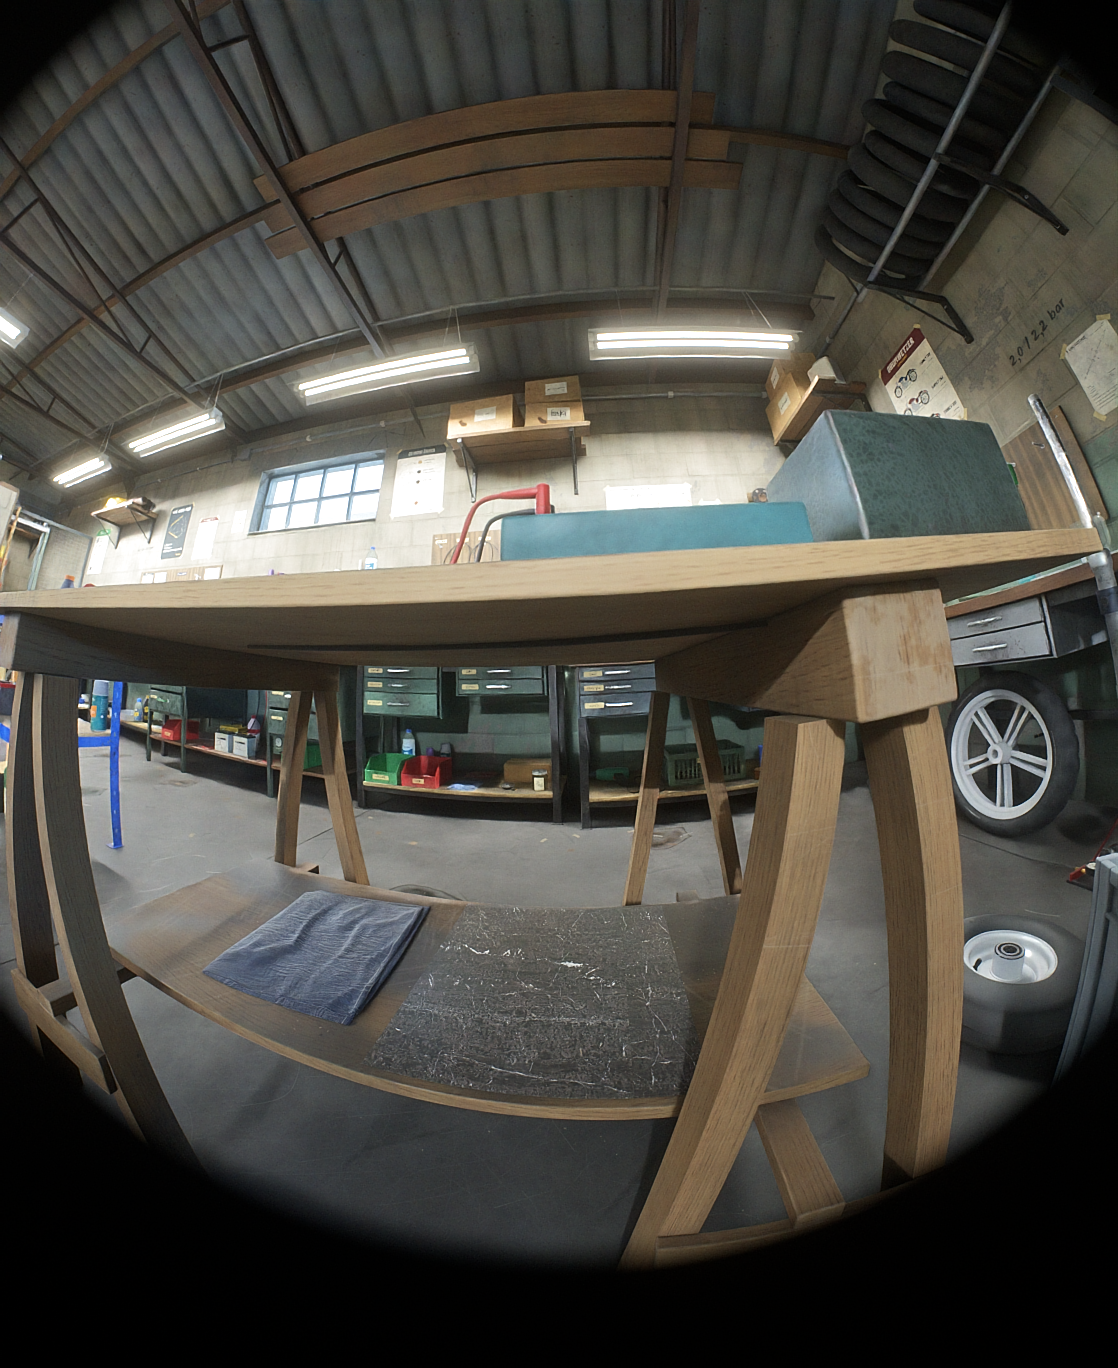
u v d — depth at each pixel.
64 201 1.030
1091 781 0.655
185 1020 0.308
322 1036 0.231
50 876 0.172
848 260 1.303
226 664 0.561
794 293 2.125
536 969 0.403
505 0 0.871
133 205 1.297
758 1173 0.154
